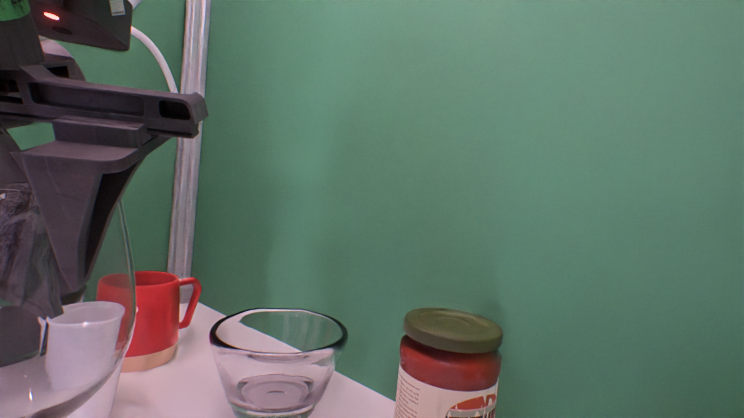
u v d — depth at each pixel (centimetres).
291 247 63.6
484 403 31.0
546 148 40.5
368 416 47.3
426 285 48.5
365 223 54.5
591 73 38.3
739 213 32.1
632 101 36.3
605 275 37.2
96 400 41.6
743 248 32.0
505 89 43.2
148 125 18.5
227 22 75.8
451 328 32.4
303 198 62.2
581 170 38.6
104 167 16.4
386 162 52.6
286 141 64.9
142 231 77.5
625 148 36.5
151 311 52.3
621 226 36.5
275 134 66.6
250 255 70.0
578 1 39.1
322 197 59.6
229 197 74.3
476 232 44.8
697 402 33.5
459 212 46.1
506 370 42.5
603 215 37.4
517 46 42.6
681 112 34.2
